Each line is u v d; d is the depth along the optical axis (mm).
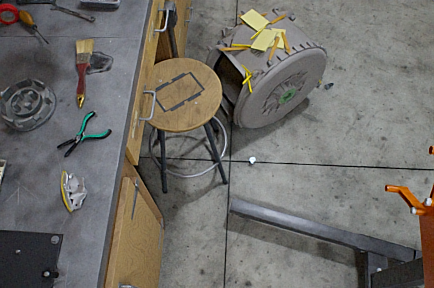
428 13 2332
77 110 1004
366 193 1833
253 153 1933
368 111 2030
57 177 923
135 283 1160
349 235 1600
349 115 2020
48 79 1050
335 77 2127
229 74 1688
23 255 834
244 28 1624
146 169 1904
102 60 1074
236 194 1841
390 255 1561
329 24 2297
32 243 846
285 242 1739
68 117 995
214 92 1356
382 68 2151
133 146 1074
